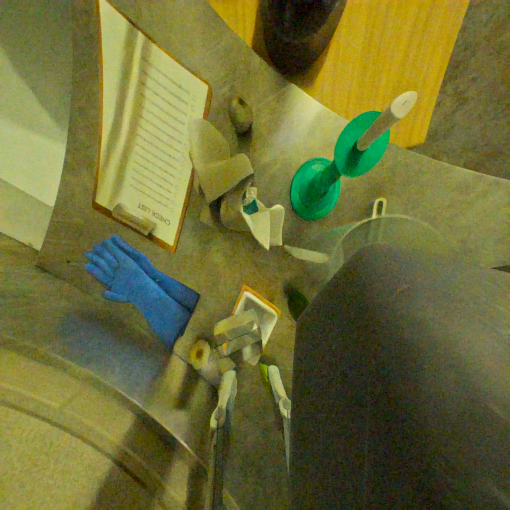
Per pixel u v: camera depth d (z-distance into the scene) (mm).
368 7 318
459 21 309
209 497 69
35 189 413
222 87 262
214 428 91
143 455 240
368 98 328
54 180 483
